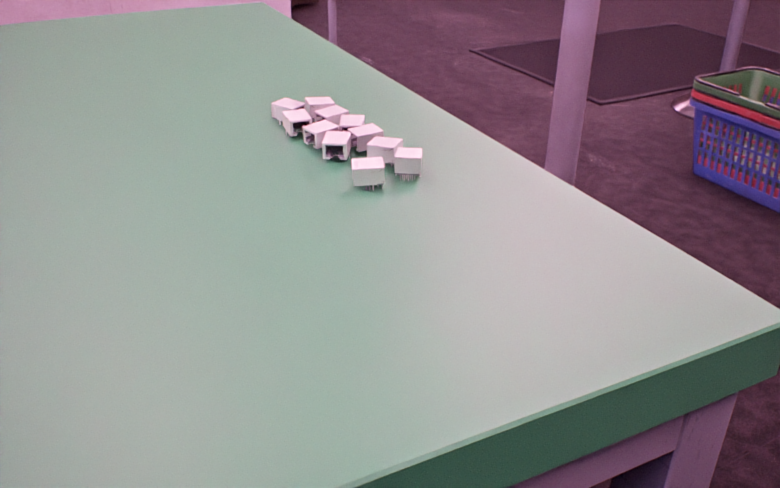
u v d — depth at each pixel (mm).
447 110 2731
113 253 379
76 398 282
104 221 410
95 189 446
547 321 332
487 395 287
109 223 408
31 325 323
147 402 281
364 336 319
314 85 638
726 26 4044
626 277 366
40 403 279
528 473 292
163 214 418
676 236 1887
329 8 2384
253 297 345
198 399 283
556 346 316
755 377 343
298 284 356
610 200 2069
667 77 3124
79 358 303
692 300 349
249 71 672
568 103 1152
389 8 4314
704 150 2176
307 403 281
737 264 1768
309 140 507
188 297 344
